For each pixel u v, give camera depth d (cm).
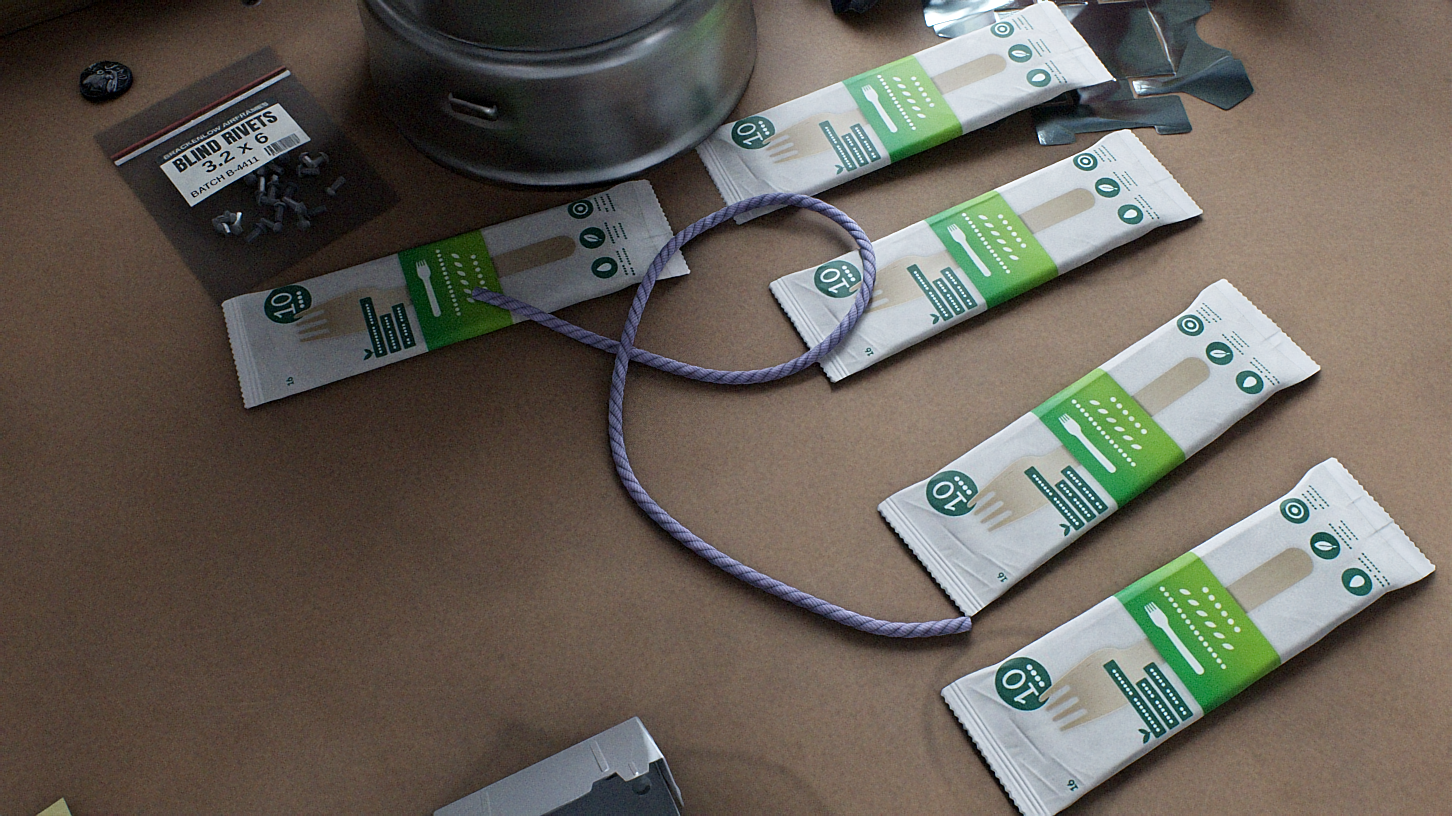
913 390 50.1
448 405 49.6
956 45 57.1
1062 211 53.5
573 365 50.5
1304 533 46.3
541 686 44.1
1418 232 54.2
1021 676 43.9
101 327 51.2
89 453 48.4
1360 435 49.3
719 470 48.3
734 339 51.2
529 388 50.0
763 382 50.2
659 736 43.3
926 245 52.8
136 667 44.3
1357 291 52.6
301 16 59.8
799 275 52.3
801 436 49.1
